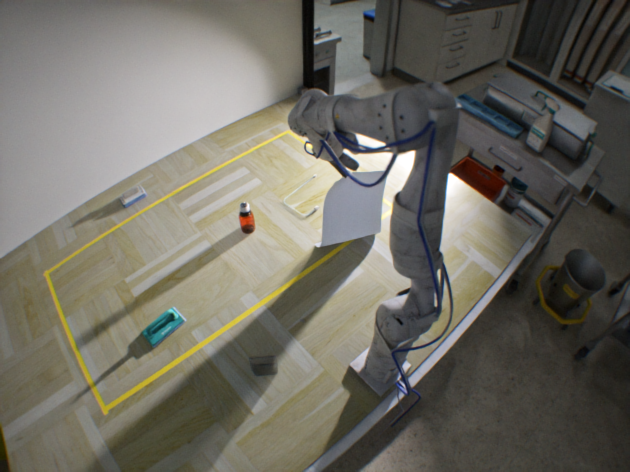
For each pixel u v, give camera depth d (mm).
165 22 1177
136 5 1058
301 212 1352
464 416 1620
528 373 1732
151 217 1343
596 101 2106
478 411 1630
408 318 718
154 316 1089
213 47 1388
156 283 1164
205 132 1641
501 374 1744
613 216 2455
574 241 2295
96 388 931
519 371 1745
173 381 963
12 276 1163
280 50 1624
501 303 2013
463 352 1838
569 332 1863
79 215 1356
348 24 4660
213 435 873
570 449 1445
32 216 1243
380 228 1261
